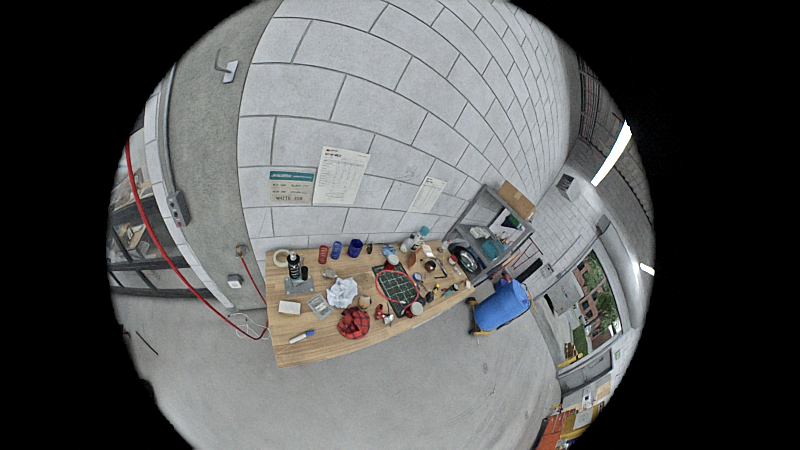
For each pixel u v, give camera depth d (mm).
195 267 524
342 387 1031
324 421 723
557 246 2356
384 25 158
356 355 1307
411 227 1199
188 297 748
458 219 1425
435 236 1488
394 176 772
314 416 729
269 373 847
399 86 405
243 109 248
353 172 663
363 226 975
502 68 300
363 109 451
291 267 563
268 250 773
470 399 1165
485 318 1867
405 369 1345
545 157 1202
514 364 1683
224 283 761
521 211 919
